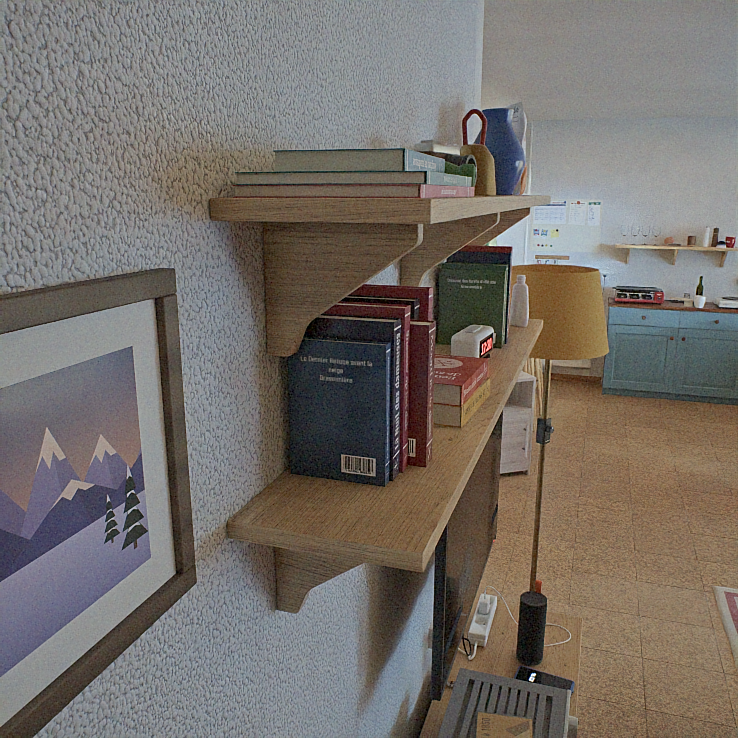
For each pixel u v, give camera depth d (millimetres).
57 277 487
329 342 812
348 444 836
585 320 2118
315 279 765
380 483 834
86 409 509
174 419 607
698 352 5969
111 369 533
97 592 537
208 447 702
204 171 654
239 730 819
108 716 579
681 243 6178
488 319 1568
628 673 2643
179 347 605
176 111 603
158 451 601
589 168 6277
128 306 547
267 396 821
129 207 555
